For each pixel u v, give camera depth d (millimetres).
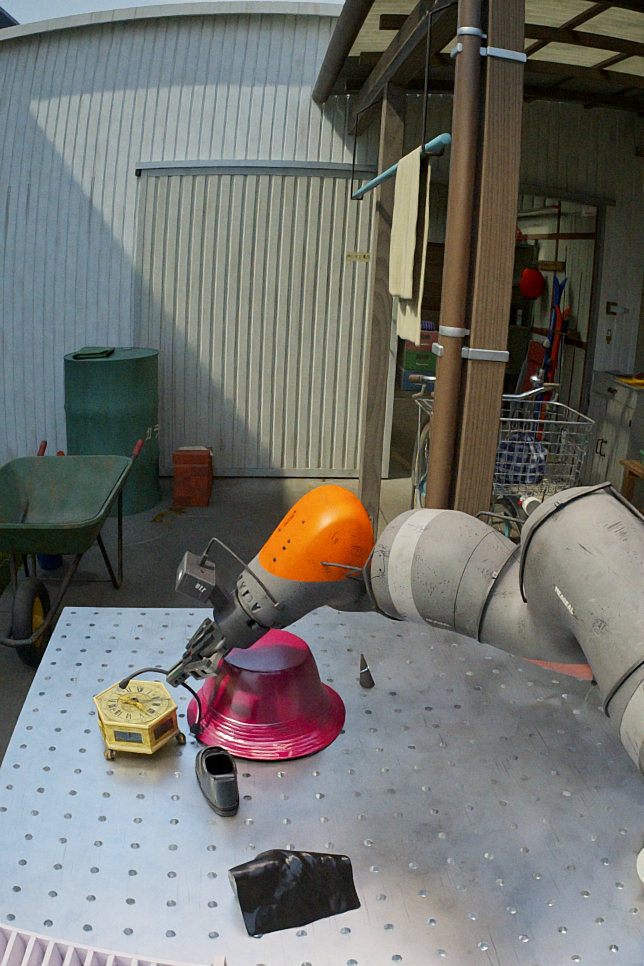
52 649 1221
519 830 884
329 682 1217
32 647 2207
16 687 2198
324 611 1465
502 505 2401
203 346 4246
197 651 964
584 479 4764
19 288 3943
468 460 1674
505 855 837
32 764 913
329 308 4288
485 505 1721
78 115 3608
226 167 3863
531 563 646
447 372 1592
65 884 710
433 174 4054
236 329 4250
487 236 1492
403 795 950
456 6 1618
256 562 943
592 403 4608
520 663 1309
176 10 3331
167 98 3672
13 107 3472
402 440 5779
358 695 1185
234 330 4242
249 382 4381
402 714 1140
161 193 3856
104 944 634
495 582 746
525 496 2203
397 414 6726
